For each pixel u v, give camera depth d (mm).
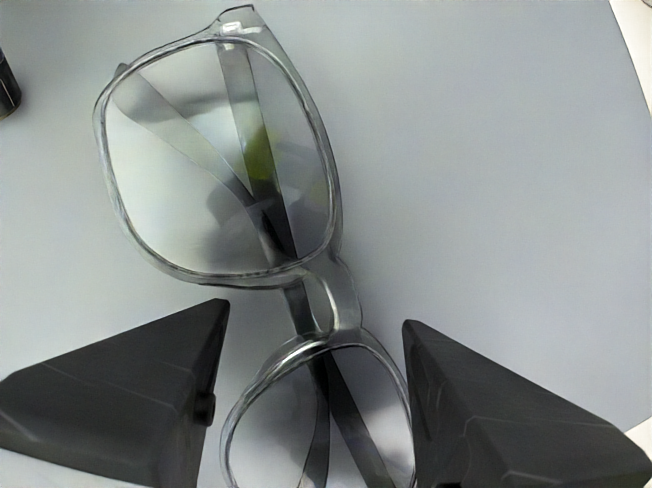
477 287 110
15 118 105
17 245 108
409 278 110
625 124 107
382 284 110
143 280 109
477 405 65
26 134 106
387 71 106
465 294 110
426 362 84
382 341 111
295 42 105
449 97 107
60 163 106
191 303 110
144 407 52
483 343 111
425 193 108
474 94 107
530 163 108
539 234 109
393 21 105
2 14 102
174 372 63
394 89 106
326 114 107
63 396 50
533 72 106
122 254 108
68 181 107
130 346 69
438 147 107
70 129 106
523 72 106
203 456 113
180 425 56
